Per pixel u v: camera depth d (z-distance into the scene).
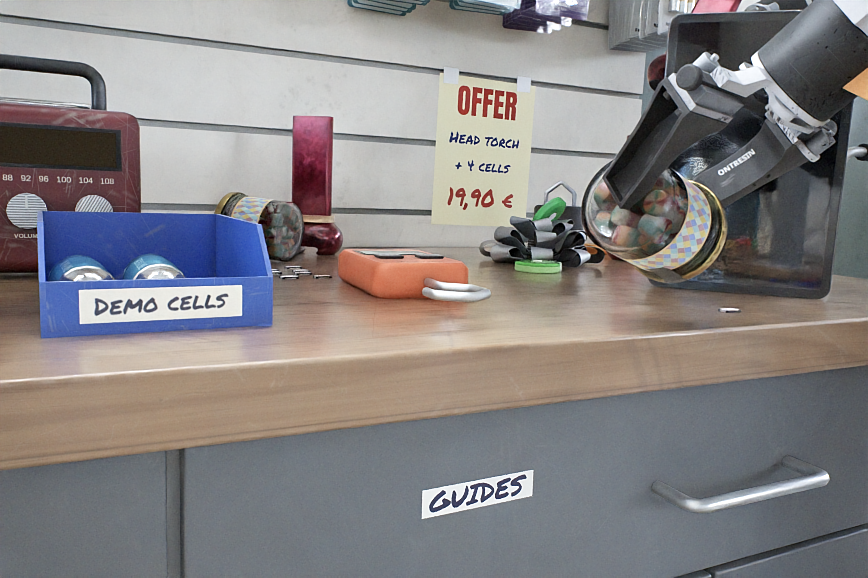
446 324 0.460
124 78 0.830
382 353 0.376
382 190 0.994
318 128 0.848
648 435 0.500
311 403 0.360
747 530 0.565
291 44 0.909
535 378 0.421
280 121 0.917
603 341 0.441
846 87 0.377
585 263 0.895
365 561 0.413
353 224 0.982
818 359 0.538
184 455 0.358
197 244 0.549
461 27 1.012
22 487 0.326
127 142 0.593
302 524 0.392
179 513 0.378
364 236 0.992
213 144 0.884
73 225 0.507
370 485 0.407
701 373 0.484
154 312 0.400
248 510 0.376
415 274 0.553
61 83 0.802
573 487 0.476
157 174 0.861
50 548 0.335
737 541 0.561
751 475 0.557
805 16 0.383
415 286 0.555
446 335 0.426
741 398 0.539
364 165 0.977
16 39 0.777
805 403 0.574
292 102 0.920
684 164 0.671
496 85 1.049
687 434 0.518
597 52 1.123
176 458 0.373
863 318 0.558
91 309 0.385
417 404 0.388
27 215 0.554
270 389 0.349
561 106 1.107
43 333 0.376
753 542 0.570
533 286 0.660
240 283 0.422
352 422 0.372
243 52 0.885
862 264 1.553
